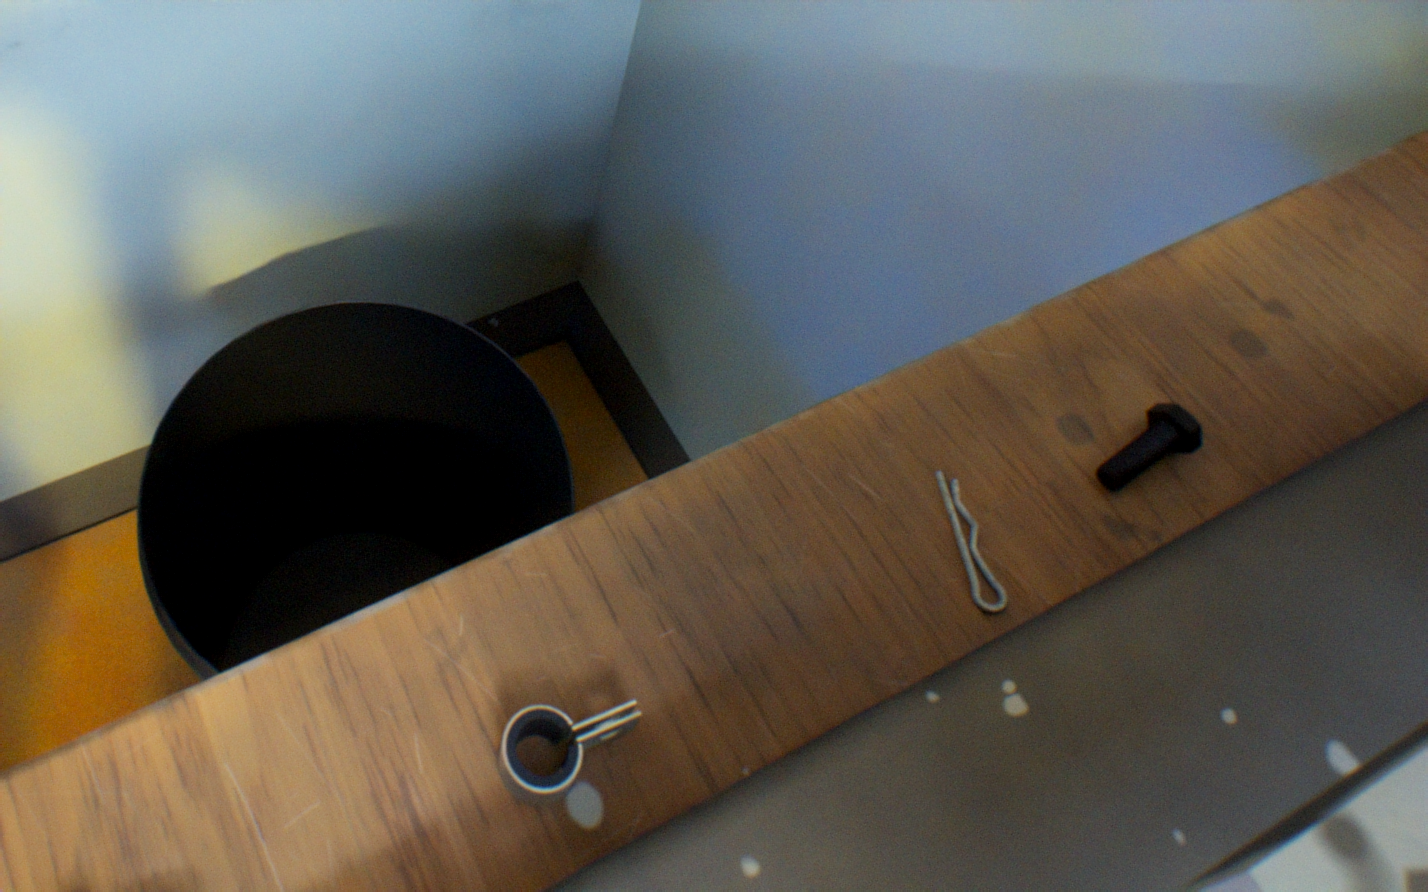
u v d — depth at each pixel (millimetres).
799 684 307
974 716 274
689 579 323
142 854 276
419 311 978
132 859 275
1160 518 341
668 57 1010
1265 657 286
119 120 858
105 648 1158
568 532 329
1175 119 587
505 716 299
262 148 946
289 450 1097
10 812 280
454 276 1206
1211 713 277
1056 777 267
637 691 304
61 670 1143
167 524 941
